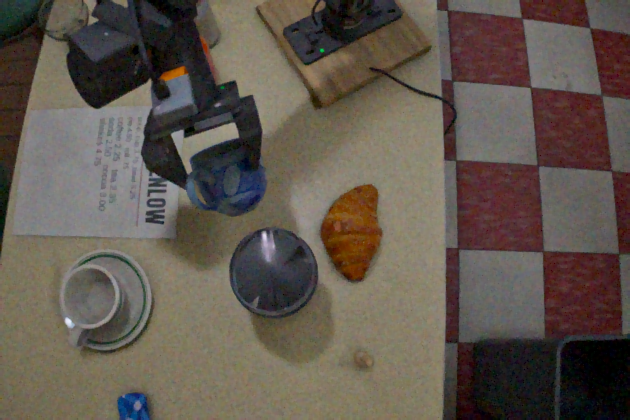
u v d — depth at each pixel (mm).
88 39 417
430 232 768
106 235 765
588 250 1689
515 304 1649
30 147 798
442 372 722
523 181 1745
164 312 741
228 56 835
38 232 766
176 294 747
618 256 1683
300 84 823
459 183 1743
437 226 770
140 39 392
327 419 707
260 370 723
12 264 756
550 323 1634
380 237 740
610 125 1796
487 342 1522
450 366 1606
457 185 1742
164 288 749
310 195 781
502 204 1726
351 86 802
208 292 748
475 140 1778
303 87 821
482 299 1654
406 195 781
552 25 1892
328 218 736
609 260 1680
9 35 1168
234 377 721
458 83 1828
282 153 796
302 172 789
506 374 1322
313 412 710
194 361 726
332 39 811
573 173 1752
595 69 1850
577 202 1728
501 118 1798
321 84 803
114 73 435
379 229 732
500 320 1638
